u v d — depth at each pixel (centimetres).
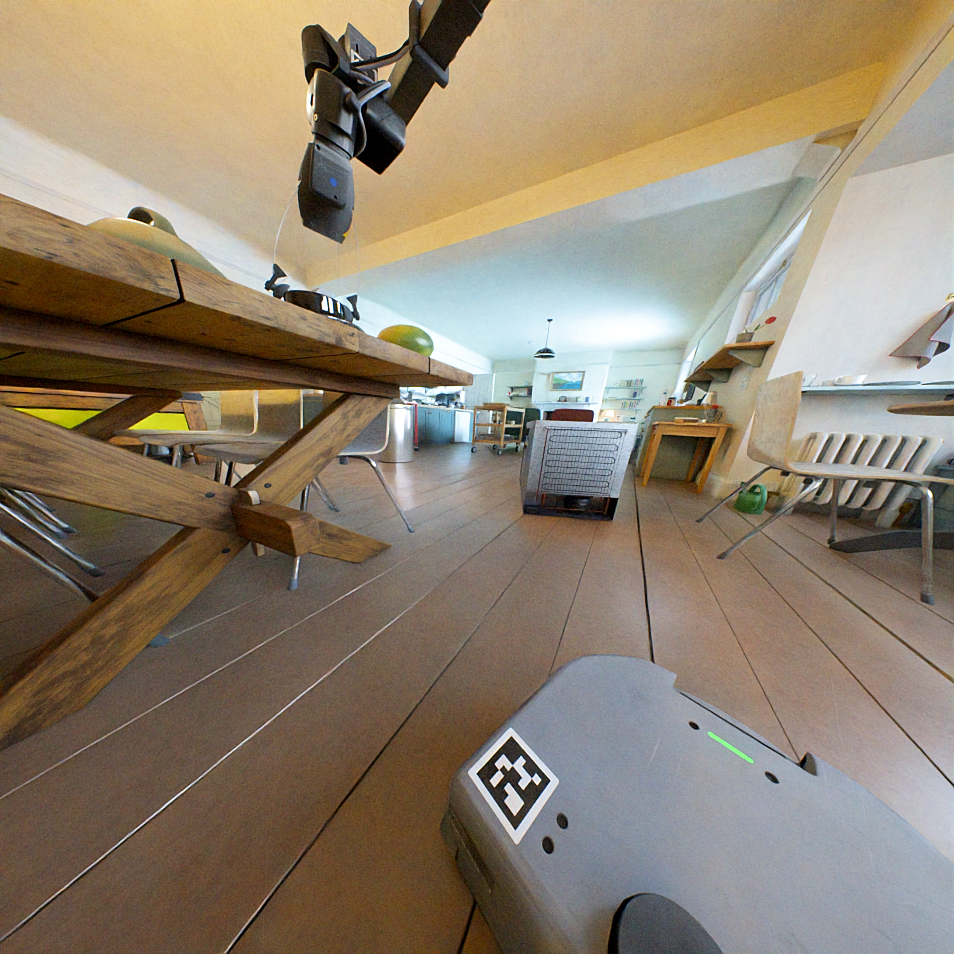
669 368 567.0
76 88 143.7
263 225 242.2
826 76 126.2
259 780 33.1
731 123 143.7
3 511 57.2
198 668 47.2
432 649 53.2
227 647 51.7
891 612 70.7
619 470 121.6
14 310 28.8
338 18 114.4
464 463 294.2
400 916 24.5
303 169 33.9
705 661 53.1
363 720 40.2
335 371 60.7
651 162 161.0
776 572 88.8
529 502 149.2
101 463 36.5
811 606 71.8
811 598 75.3
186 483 44.4
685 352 537.3
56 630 53.9
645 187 166.3
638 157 163.0
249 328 32.4
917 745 40.1
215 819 29.8
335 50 29.3
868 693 48.2
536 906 18.4
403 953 22.8
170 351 39.0
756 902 18.8
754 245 240.5
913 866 20.7
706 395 226.5
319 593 68.5
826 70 124.1
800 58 120.5
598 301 360.5
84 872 26.1
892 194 123.5
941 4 97.3
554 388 643.8
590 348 576.5
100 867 26.4
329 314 43.6
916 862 20.9
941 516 132.0
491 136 158.8
